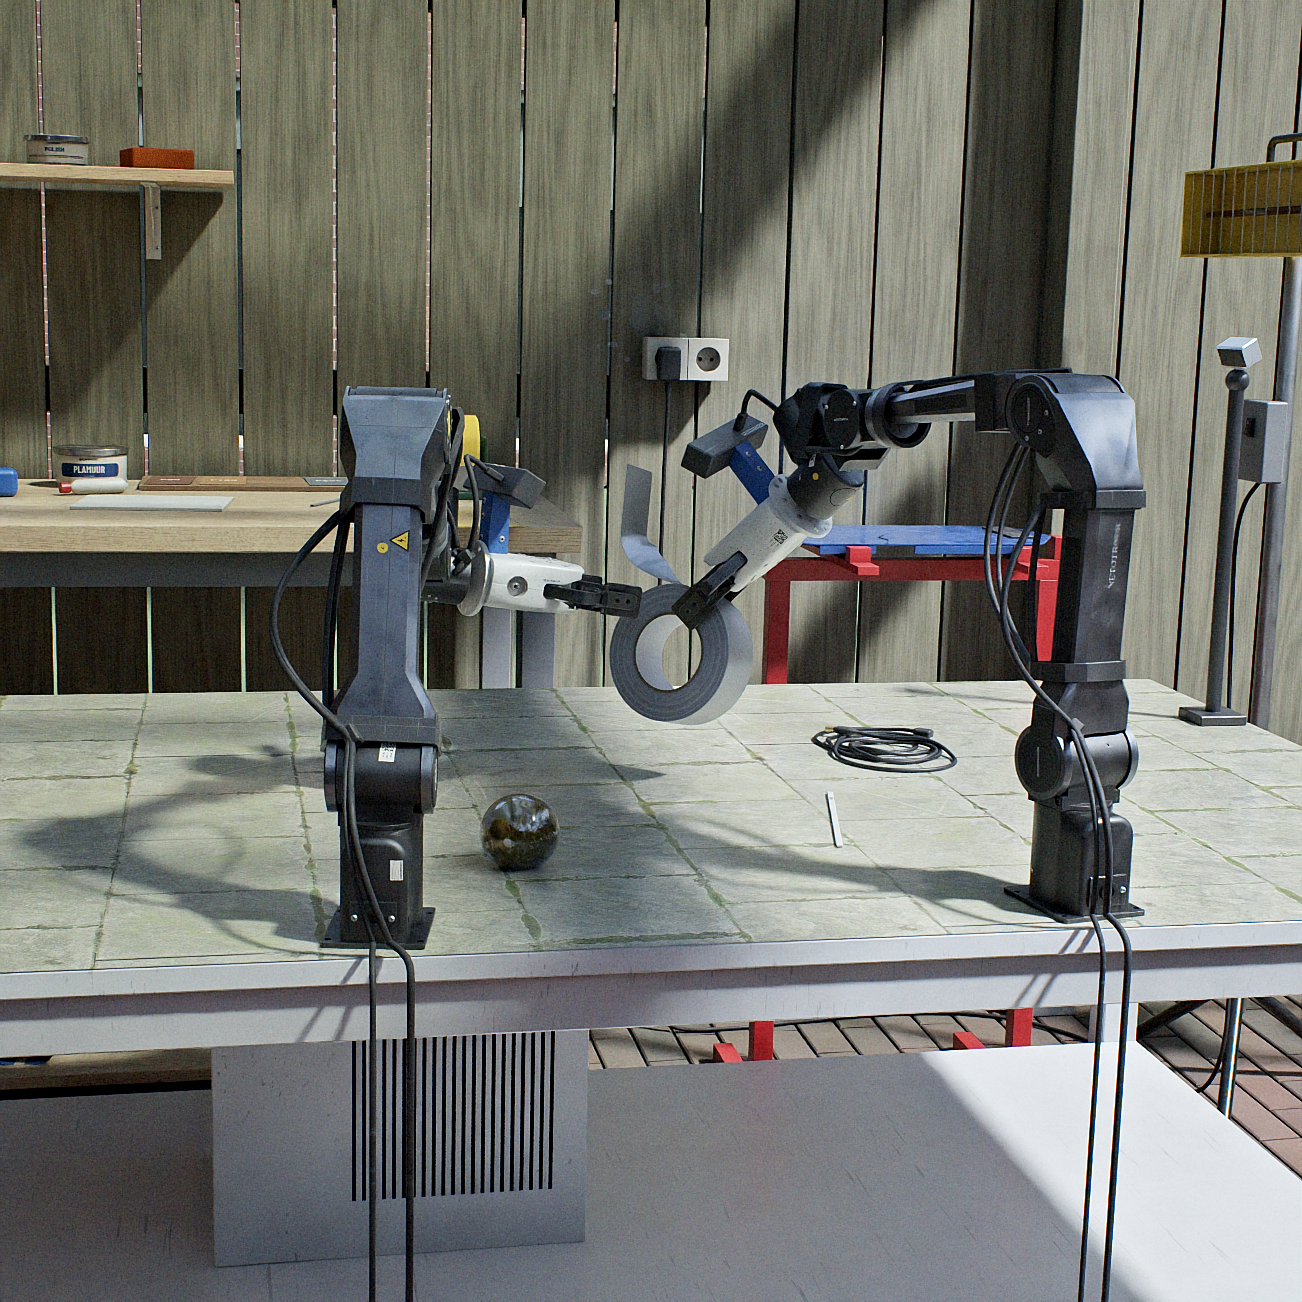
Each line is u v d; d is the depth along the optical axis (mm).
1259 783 2157
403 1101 2068
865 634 3440
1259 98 3407
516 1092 2091
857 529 2970
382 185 3163
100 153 3078
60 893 1670
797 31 3247
